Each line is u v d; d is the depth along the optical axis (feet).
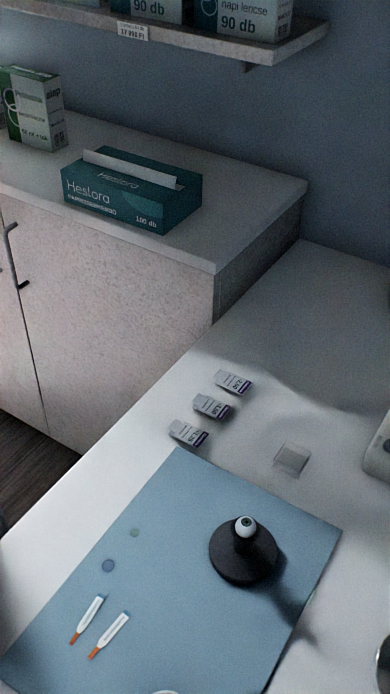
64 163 4.036
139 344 4.010
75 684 2.011
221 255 3.264
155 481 2.606
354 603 2.238
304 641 2.135
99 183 3.429
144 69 4.145
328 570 2.331
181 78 4.027
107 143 4.278
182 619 2.173
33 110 4.017
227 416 2.899
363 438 2.814
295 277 3.748
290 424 2.869
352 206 3.866
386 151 3.553
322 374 3.122
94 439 5.097
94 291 3.956
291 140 3.842
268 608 2.208
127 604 2.210
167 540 2.401
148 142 4.303
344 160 3.724
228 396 2.995
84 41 4.288
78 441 5.279
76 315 4.222
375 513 2.520
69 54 4.424
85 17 3.373
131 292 3.756
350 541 2.424
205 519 2.473
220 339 3.309
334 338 3.331
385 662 2.054
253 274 3.759
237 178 3.923
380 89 3.381
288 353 3.235
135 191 3.360
